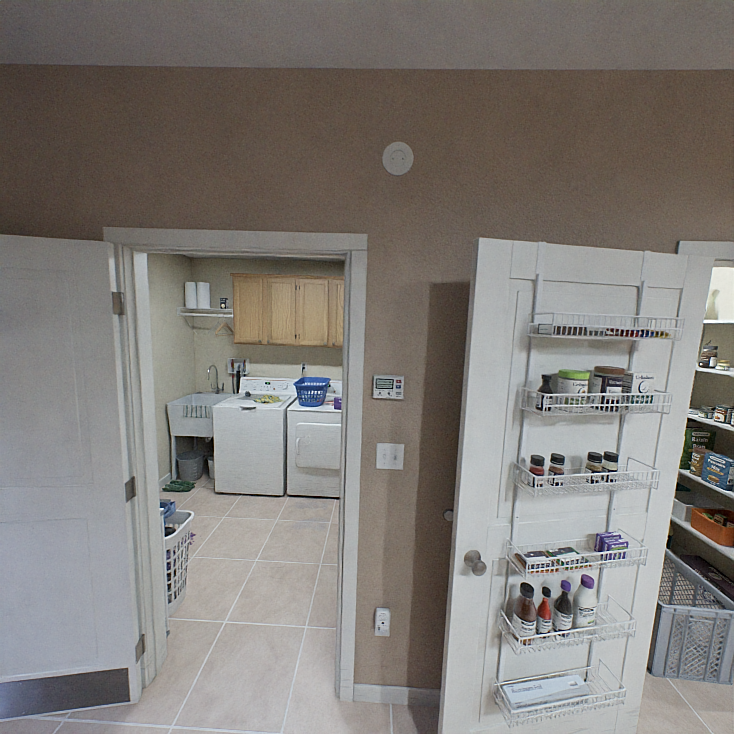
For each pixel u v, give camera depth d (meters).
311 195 1.201
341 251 1.224
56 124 1.202
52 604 1.319
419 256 1.215
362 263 1.212
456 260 1.212
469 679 1.165
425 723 1.395
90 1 0.970
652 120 1.128
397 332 1.255
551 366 1.056
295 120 1.170
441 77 1.135
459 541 1.080
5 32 1.072
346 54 1.093
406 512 1.351
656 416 1.165
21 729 1.337
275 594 2.019
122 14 1.001
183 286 3.495
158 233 1.225
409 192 1.187
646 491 1.204
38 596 1.307
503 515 1.101
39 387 1.206
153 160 1.206
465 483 1.054
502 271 0.978
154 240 1.229
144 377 1.376
